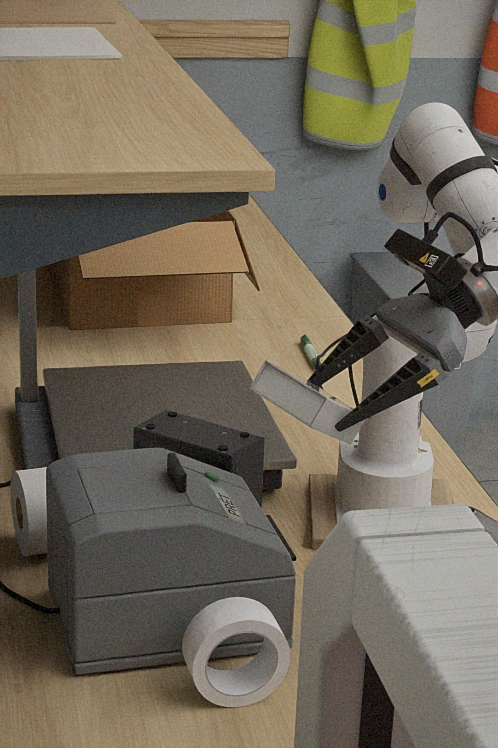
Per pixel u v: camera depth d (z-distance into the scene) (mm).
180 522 1543
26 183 1222
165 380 2232
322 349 2561
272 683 1540
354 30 3927
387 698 1044
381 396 1493
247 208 3430
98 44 1830
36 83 1599
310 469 2098
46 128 1384
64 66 1706
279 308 2760
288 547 1669
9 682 1566
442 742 767
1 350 2500
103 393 2175
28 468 1977
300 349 2557
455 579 873
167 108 1494
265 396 1511
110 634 1565
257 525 1624
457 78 4095
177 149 1320
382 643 870
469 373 3960
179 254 2509
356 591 923
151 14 3855
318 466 2108
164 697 1551
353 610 932
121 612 1559
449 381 3957
